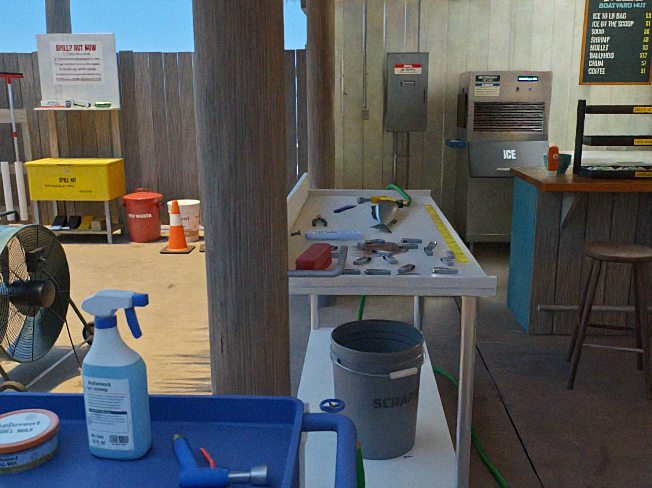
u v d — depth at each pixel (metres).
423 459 1.997
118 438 1.031
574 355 3.017
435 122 5.994
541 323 3.718
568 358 3.347
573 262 3.630
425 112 5.859
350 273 1.695
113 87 6.160
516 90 5.288
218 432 1.131
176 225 5.703
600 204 3.552
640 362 3.230
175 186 6.573
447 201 6.153
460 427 1.731
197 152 6.486
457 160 5.901
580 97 5.889
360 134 6.045
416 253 1.930
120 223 6.444
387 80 5.811
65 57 6.114
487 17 5.768
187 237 6.132
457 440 1.747
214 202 1.277
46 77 6.164
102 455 1.045
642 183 3.283
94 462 1.040
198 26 1.216
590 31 5.739
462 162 5.616
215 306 1.335
